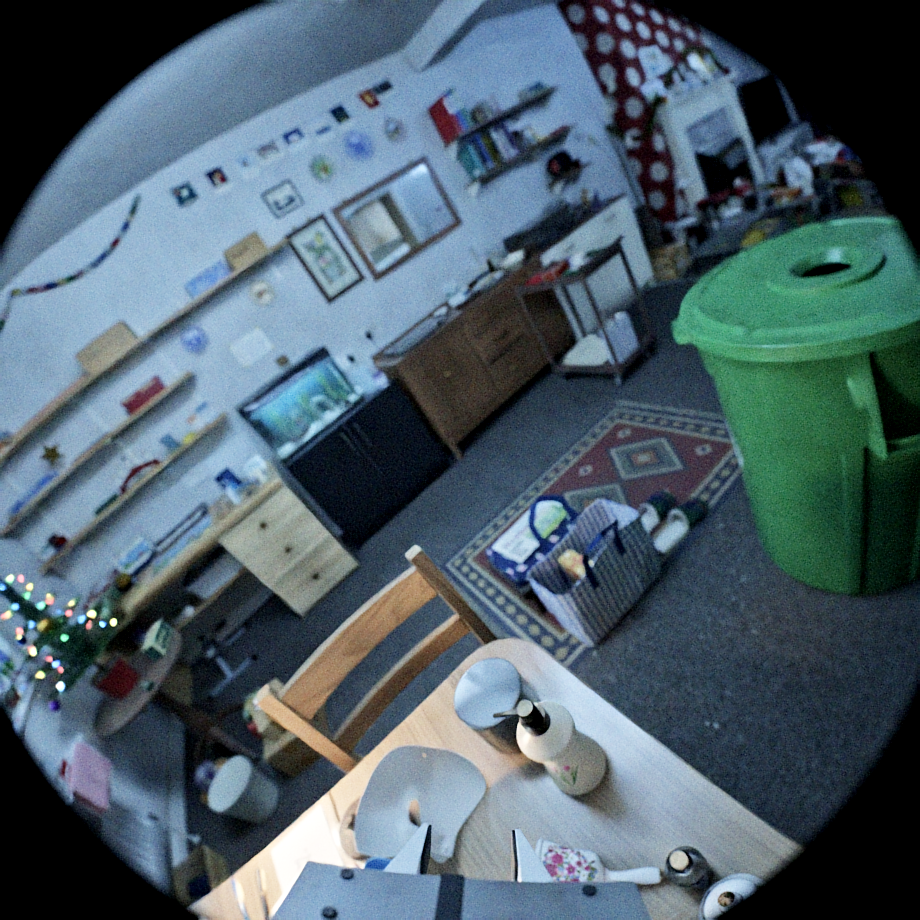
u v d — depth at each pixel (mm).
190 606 2520
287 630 2537
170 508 2567
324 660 765
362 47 2229
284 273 2604
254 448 2738
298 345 2736
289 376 2380
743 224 3545
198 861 1452
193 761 2046
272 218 2499
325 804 671
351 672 1993
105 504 2243
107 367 2090
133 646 2374
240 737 2020
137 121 1541
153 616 2630
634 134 3470
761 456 1057
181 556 2147
